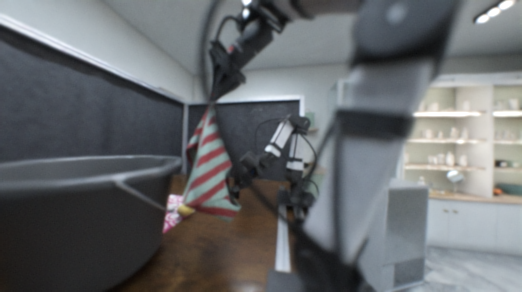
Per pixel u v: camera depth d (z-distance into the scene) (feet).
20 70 1.509
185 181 3.450
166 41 5.417
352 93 0.445
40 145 1.677
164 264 1.033
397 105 0.362
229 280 0.929
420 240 3.417
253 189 0.458
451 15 0.260
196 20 4.458
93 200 0.662
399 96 0.355
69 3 3.175
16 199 0.530
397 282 3.280
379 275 3.235
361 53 0.401
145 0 3.785
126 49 4.509
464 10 3.694
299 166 2.161
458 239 4.549
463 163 4.937
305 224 0.566
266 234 1.456
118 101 2.548
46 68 1.696
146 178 0.800
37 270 0.599
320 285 0.467
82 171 1.215
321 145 0.502
